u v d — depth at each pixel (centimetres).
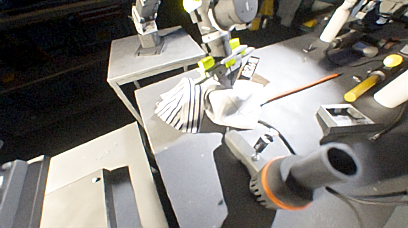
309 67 56.6
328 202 26.4
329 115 36.3
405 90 36.4
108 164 40.7
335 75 51.0
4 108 168.7
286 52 64.8
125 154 42.7
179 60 58.1
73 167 40.1
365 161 31.1
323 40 73.3
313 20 280.1
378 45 64.2
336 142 34.7
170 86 50.5
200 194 28.5
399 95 37.9
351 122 34.1
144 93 48.7
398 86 37.5
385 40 74.1
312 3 268.5
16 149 129.2
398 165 30.1
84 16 183.2
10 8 90.3
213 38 27.8
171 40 70.9
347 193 27.1
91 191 32.8
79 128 144.3
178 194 28.6
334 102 43.7
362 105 42.5
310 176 13.4
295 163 16.6
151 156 61.2
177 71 183.3
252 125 38.3
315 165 12.5
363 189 27.4
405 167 29.7
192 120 39.0
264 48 67.4
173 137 37.3
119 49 67.3
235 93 38.1
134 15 52.3
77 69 113.2
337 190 27.6
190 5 26.7
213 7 21.9
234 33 288.4
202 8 24.2
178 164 32.7
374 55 59.8
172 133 38.1
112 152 43.1
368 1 83.9
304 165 14.2
